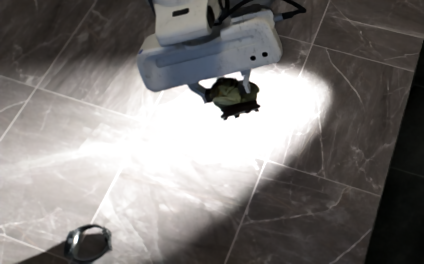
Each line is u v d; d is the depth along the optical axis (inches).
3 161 38.95
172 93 41.70
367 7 45.83
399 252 60.47
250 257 35.04
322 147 39.06
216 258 35.05
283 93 41.51
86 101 41.47
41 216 36.75
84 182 37.98
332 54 43.34
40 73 42.91
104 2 46.67
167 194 37.40
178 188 37.62
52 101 41.52
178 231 36.03
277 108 40.83
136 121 40.47
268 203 36.93
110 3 46.60
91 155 39.07
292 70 42.61
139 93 41.76
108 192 37.56
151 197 37.31
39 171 38.49
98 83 42.31
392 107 40.68
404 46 43.62
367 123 40.01
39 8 46.45
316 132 39.70
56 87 42.19
